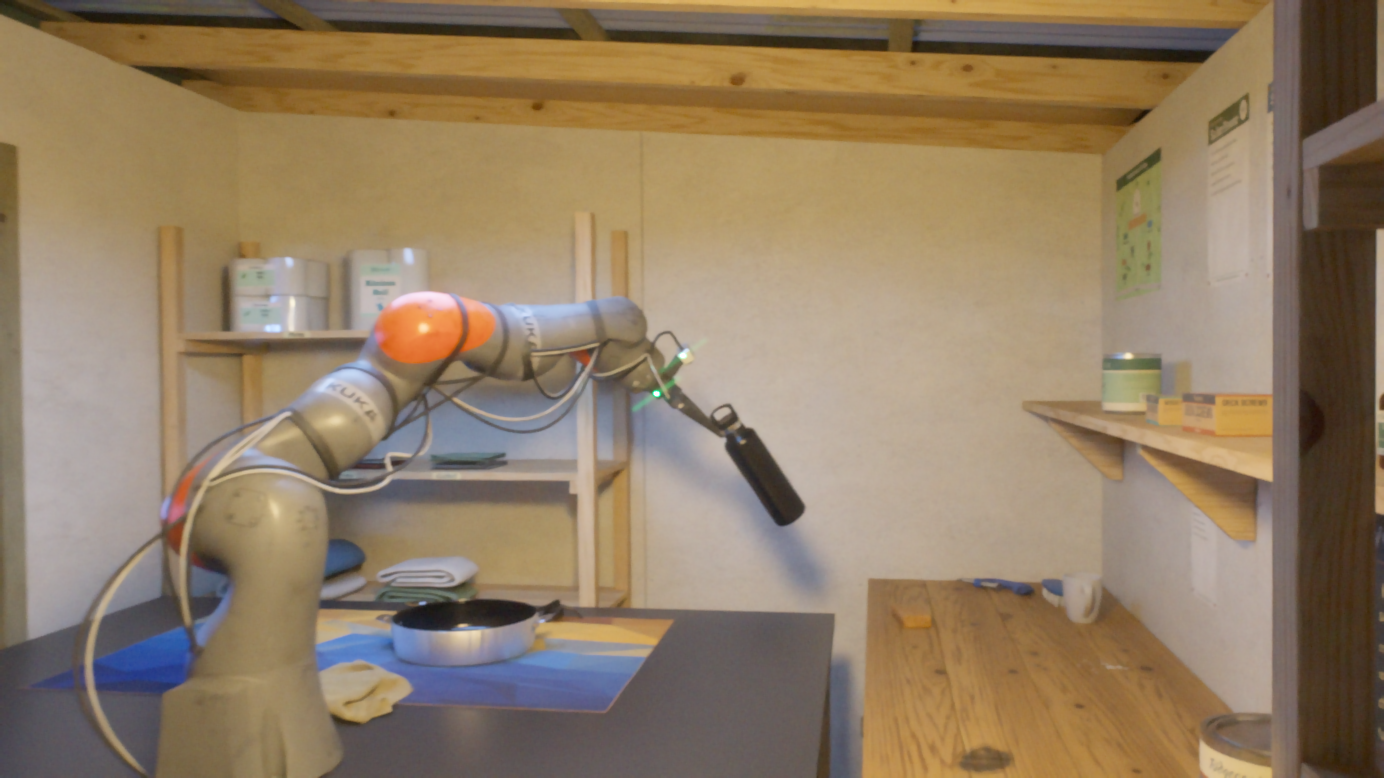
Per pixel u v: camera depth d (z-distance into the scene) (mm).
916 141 2885
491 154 3060
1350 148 521
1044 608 2530
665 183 2980
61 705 1816
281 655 1468
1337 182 559
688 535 2991
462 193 3077
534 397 3055
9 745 1624
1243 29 1720
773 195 2933
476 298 3076
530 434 3059
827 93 2397
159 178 2836
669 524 2999
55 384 2472
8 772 1514
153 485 2806
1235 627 1774
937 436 2875
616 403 2971
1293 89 586
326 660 2079
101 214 2622
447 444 3100
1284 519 603
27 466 2389
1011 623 2387
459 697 1838
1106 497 2756
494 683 1918
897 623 2396
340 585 2904
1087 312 2806
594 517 2624
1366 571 579
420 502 3117
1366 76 574
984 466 2857
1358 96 574
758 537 2959
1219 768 1165
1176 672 1999
